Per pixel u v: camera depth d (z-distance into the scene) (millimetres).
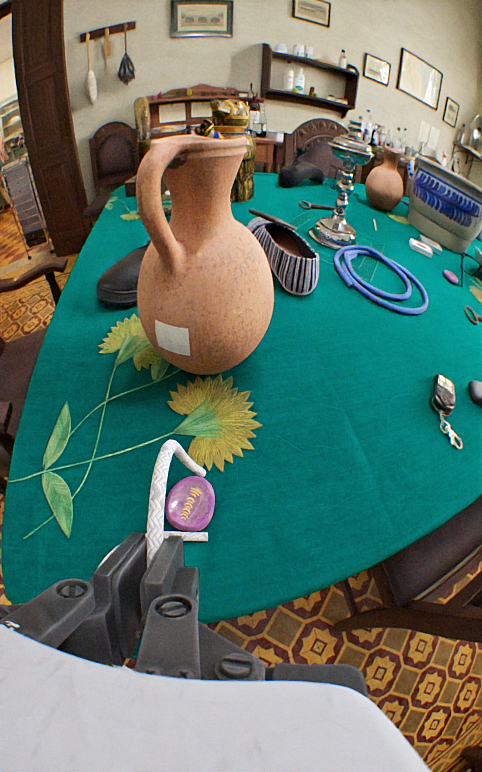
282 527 202
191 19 884
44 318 1530
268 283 222
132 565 75
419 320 367
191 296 192
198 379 286
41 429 241
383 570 431
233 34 1032
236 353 232
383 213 699
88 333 326
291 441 247
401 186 628
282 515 207
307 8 823
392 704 458
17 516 186
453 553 393
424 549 405
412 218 664
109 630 53
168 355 234
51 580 162
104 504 207
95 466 226
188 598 58
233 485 222
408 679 505
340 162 894
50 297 1671
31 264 2037
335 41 1054
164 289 194
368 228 586
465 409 268
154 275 196
